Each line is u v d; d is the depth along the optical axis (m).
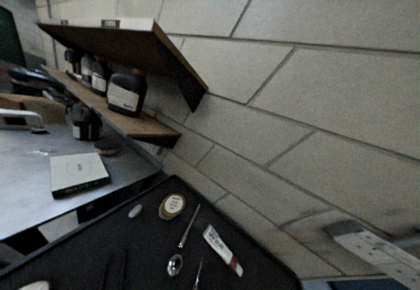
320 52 0.210
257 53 0.261
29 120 0.448
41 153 0.379
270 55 0.249
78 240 0.195
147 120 0.407
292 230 0.297
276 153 0.282
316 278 0.289
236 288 0.221
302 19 0.214
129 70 0.543
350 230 0.219
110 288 0.164
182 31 0.351
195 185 0.460
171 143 0.433
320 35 0.206
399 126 0.181
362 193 0.217
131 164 0.517
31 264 0.156
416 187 0.184
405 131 0.180
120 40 0.229
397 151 0.187
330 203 0.248
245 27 0.264
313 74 0.221
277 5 0.228
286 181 0.285
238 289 0.221
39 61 3.059
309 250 0.288
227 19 0.280
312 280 0.293
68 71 0.586
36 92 0.957
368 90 0.190
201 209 0.369
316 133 0.235
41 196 0.274
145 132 0.284
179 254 0.234
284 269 0.294
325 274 0.279
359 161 0.211
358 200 0.222
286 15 0.224
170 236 0.258
